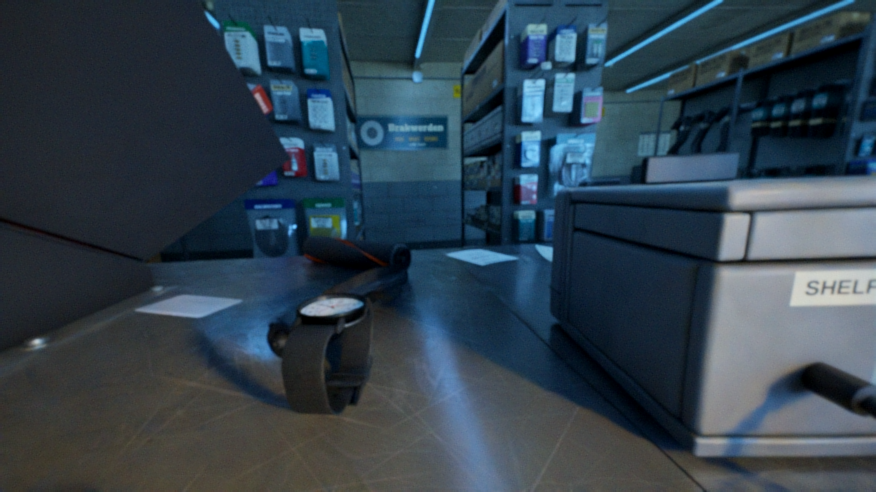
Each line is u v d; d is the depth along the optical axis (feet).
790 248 0.425
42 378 0.770
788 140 11.036
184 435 0.569
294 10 6.147
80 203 0.997
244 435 0.560
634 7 10.497
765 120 11.229
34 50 0.697
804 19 11.332
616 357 0.648
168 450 0.539
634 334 0.591
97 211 1.053
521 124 7.030
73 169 0.915
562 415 0.581
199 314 1.119
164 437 0.567
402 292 1.277
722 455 0.481
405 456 0.501
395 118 14.075
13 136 0.776
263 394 0.667
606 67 14.704
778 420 0.470
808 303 0.437
